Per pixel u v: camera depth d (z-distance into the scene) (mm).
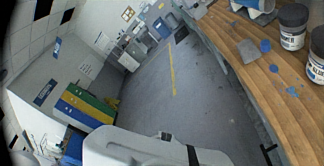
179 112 1661
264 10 278
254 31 329
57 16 2066
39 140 3043
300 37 173
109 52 4500
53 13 1837
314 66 131
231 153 911
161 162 91
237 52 343
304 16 139
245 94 897
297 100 164
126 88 4281
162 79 2554
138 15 3725
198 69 1867
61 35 2865
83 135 2580
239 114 1049
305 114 143
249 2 324
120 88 4690
